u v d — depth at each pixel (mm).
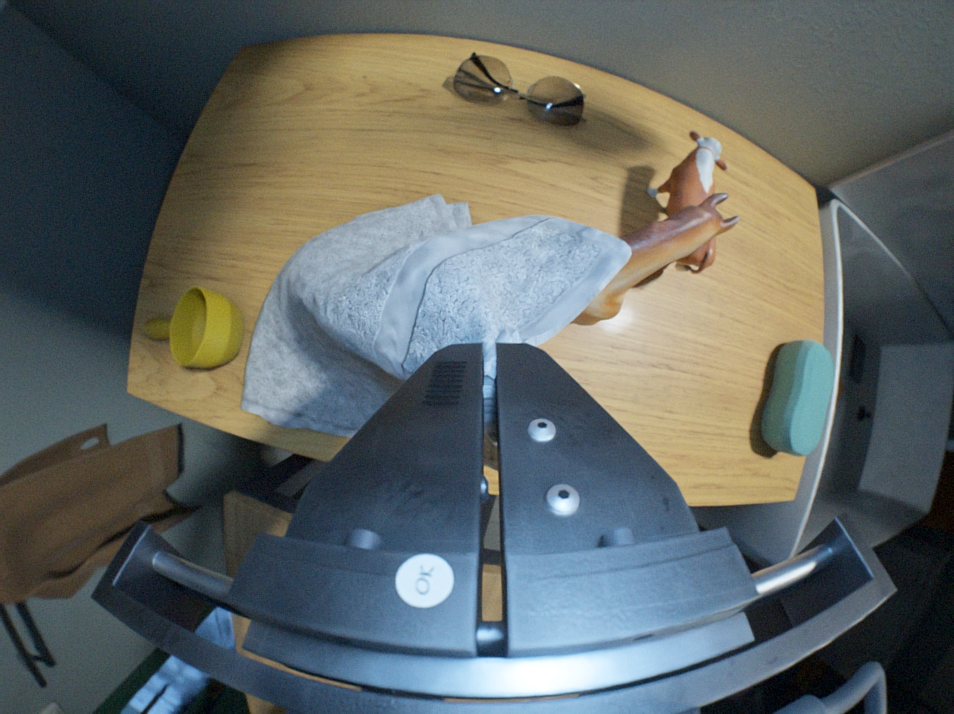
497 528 1125
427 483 56
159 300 234
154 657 365
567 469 58
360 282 138
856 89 126
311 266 176
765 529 324
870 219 265
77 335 310
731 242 275
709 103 258
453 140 255
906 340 520
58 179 198
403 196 252
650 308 267
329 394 237
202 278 238
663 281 268
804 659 1203
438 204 231
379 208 251
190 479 666
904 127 115
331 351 188
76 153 213
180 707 960
